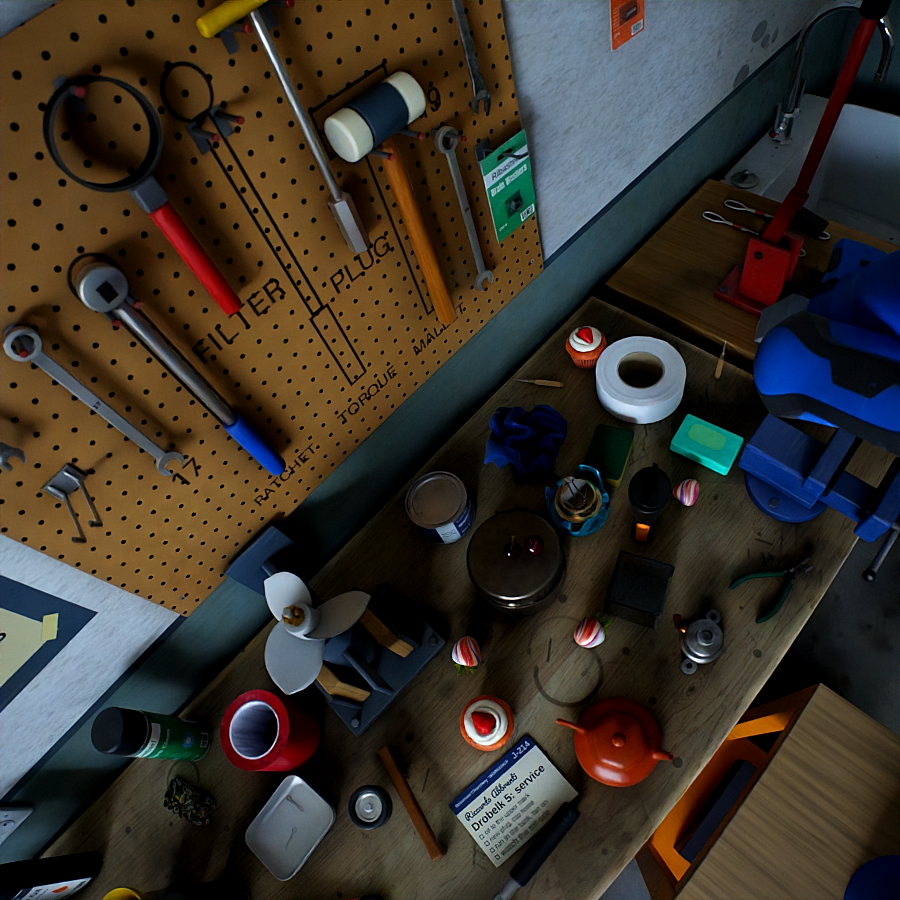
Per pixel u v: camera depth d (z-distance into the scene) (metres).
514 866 0.643
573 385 1.021
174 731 0.768
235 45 0.420
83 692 0.717
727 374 0.952
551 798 0.695
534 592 0.748
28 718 0.666
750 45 1.063
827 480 0.690
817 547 0.769
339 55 0.488
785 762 0.676
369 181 0.597
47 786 0.756
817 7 1.196
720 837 0.652
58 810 0.802
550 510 0.852
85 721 0.748
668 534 0.840
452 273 0.780
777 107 1.175
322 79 0.491
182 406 0.585
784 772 0.670
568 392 1.016
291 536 0.877
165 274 0.493
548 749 0.730
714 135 1.164
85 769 0.801
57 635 0.637
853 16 1.362
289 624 0.631
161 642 0.783
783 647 0.716
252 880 0.723
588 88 0.791
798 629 0.722
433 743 0.771
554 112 0.770
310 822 0.746
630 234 1.131
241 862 0.739
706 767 1.263
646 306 1.084
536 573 0.760
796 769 0.668
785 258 0.877
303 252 0.590
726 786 1.153
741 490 0.844
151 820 0.798
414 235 0.639
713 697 0.710
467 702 0.789
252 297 0.575
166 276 0.495
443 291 0.720
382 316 0.730
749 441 0.785
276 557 0.814
